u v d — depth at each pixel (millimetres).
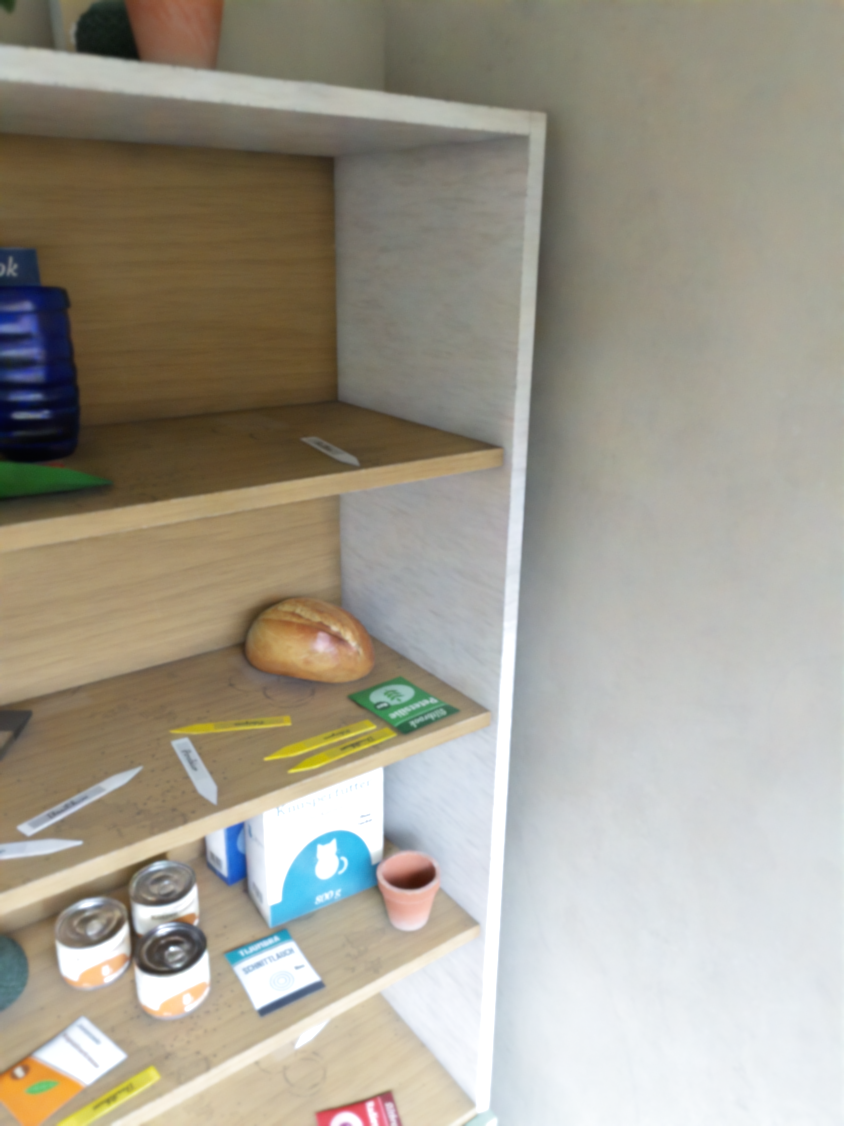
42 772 814
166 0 552
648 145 727
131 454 783
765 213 657
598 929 976
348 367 1028
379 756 856
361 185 937
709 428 733
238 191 917
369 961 977
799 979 769
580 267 811
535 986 1096
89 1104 811
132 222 865
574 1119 1084
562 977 1047
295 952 981
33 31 779
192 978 898
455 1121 1104
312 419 945
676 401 754
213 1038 880
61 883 691
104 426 894
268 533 1058
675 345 744
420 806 1093
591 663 902
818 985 754
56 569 920
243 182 917
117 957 941
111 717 908
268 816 970
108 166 837
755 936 799
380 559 1054
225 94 579
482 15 848
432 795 1064
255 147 874
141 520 643
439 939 1009
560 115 795
